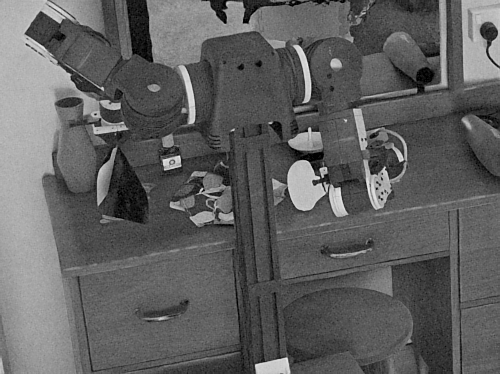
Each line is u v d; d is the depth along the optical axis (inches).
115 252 112.76
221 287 115.26
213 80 92.40
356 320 122.54
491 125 129.03
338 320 122.78
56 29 94.13
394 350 118.89
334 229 114.76
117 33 121.23
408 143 126.95
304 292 138.49
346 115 94.36
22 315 132.80
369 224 115.34
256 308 100.79
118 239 114.72
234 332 117.22
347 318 122.95
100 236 115.45
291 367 113.66
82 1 122.05
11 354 134.18
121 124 105.21
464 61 132.28
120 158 109.07
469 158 123.15
